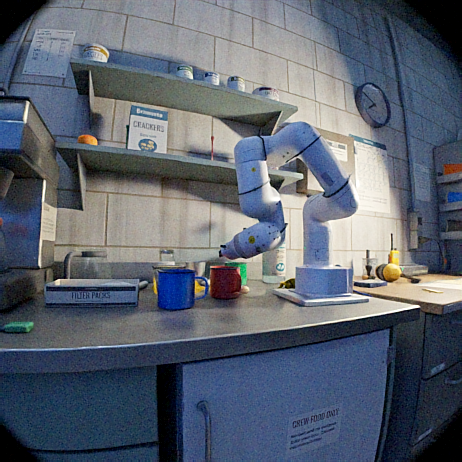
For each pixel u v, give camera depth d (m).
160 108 1.029
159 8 1.042
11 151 0.463
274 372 0.477
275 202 0.650
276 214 0.672
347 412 0.544
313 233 0.691
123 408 0.369
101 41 0.947
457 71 2.145
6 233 0.602
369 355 0.574
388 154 1.542
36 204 0.632
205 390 0.426
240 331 0.412
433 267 1.679
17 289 0.482
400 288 0.871
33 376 0.326
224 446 0.433
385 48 1.634
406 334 0.677
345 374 0.544
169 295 0.544
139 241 0.977
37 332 0.358
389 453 0.658
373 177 1.467
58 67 0.882
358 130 1.449
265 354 0.472
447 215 1.662
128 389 0.374
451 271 1.548
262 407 0.465
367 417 0.569
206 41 1.119
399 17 1.849
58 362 0.306
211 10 1.137
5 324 0.377
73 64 0.740
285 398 0.484
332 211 0.629
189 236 1.050
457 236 1.530
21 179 0.620
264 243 0.612
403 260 1.546
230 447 0.437
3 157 0.472
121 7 0.979
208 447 0.383
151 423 0.383
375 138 1.503
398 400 0.671
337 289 0.660
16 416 0.309
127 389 0.373
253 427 0.456
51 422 0.328
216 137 1.115
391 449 0.656
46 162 0.638
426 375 0.608
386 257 1.483
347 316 0.506
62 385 0.340
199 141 1.085
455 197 1.580
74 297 0.532
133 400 0.375
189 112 1.074
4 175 0.501
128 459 0.364
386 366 0.596
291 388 0.490
